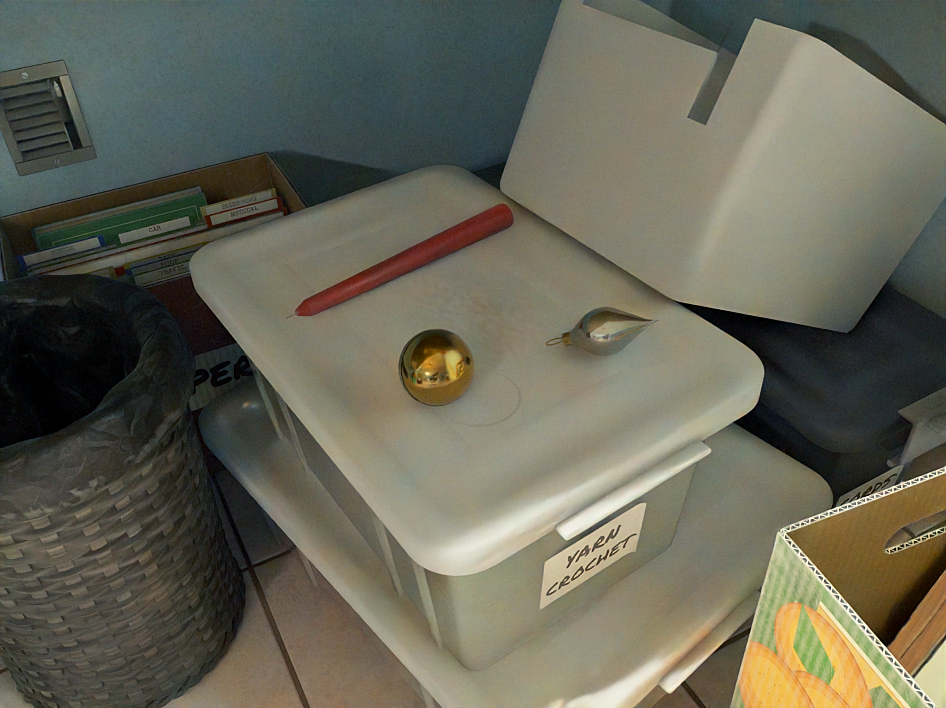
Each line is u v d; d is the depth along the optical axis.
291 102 1.080
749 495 0.751
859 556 0.633
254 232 0.755
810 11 0.888
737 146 0.591
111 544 0.662
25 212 0.984
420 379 0.543
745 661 0.667
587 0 0.739
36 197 1.000
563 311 0.653
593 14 0.690
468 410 0.572
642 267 0.649
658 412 0.555
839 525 0.595
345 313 0.664
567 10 0.711
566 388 0.585
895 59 0.819
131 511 0.664
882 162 0.681
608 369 0.598
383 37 1.090
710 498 0.752
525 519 0.493
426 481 0.525
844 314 0.793
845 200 0.682
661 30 0.807
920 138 0.694
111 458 0.612
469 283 0.688
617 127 0.669
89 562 0.661
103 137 0.998
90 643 0.714
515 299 0.668
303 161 1.131
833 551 0.613
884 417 0.737
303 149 1.122
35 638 0.700
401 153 1.193
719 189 0.601
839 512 0.586
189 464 0.725
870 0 0.822
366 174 1.185
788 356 0.812
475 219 0.721
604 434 0.549
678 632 0.646
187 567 0.747
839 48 0.871
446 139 1.214
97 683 0.749
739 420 0.878
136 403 0.622
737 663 0.803
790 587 0.578
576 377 0.593
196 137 1.049
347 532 0.741
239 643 0.844
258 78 1.045
